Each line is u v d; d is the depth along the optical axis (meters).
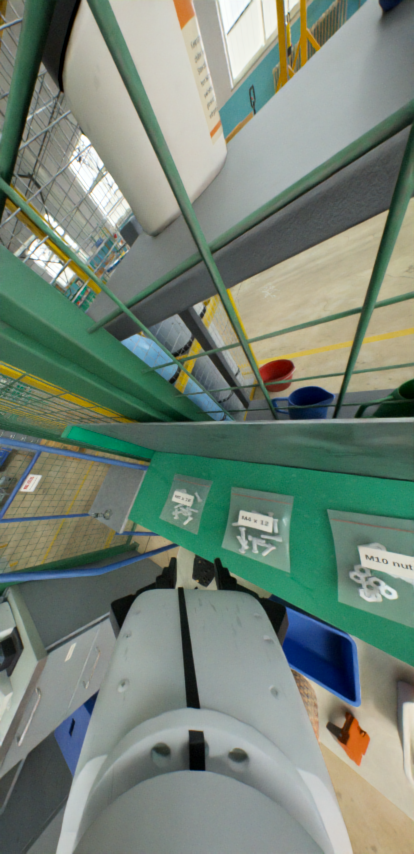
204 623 0.111
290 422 0.109
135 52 0.110
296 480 0.259
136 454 0.408
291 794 0.052
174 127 0.132
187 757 0.056
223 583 0.166
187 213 0.055
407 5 0.089
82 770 0.059
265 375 1.644
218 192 0.132
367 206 0.064
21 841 0.765
